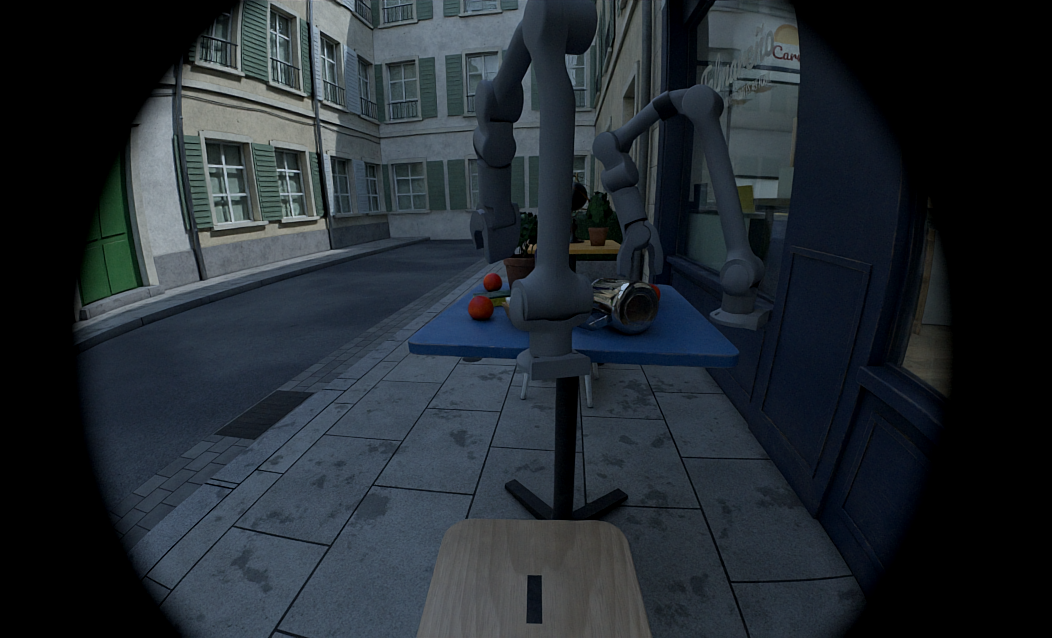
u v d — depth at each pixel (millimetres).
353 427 1820
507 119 636
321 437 1738
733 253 739
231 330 3417
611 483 1417
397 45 10740
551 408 1956
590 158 11195
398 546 1158
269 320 3703
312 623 901
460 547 625
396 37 10659
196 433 1749
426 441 1702
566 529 657
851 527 989
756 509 1245
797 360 1341
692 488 1370
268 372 2465
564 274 530
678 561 1075
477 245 854
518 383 2240
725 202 727
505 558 603
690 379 2238
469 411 1945
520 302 526
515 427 1795
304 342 3031
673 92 747
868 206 950
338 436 1746
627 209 872
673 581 1013
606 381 2241
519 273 1021
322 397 2113
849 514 1016
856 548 956
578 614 507
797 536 1115
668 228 3143
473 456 1593
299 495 1367
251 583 999
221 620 871
